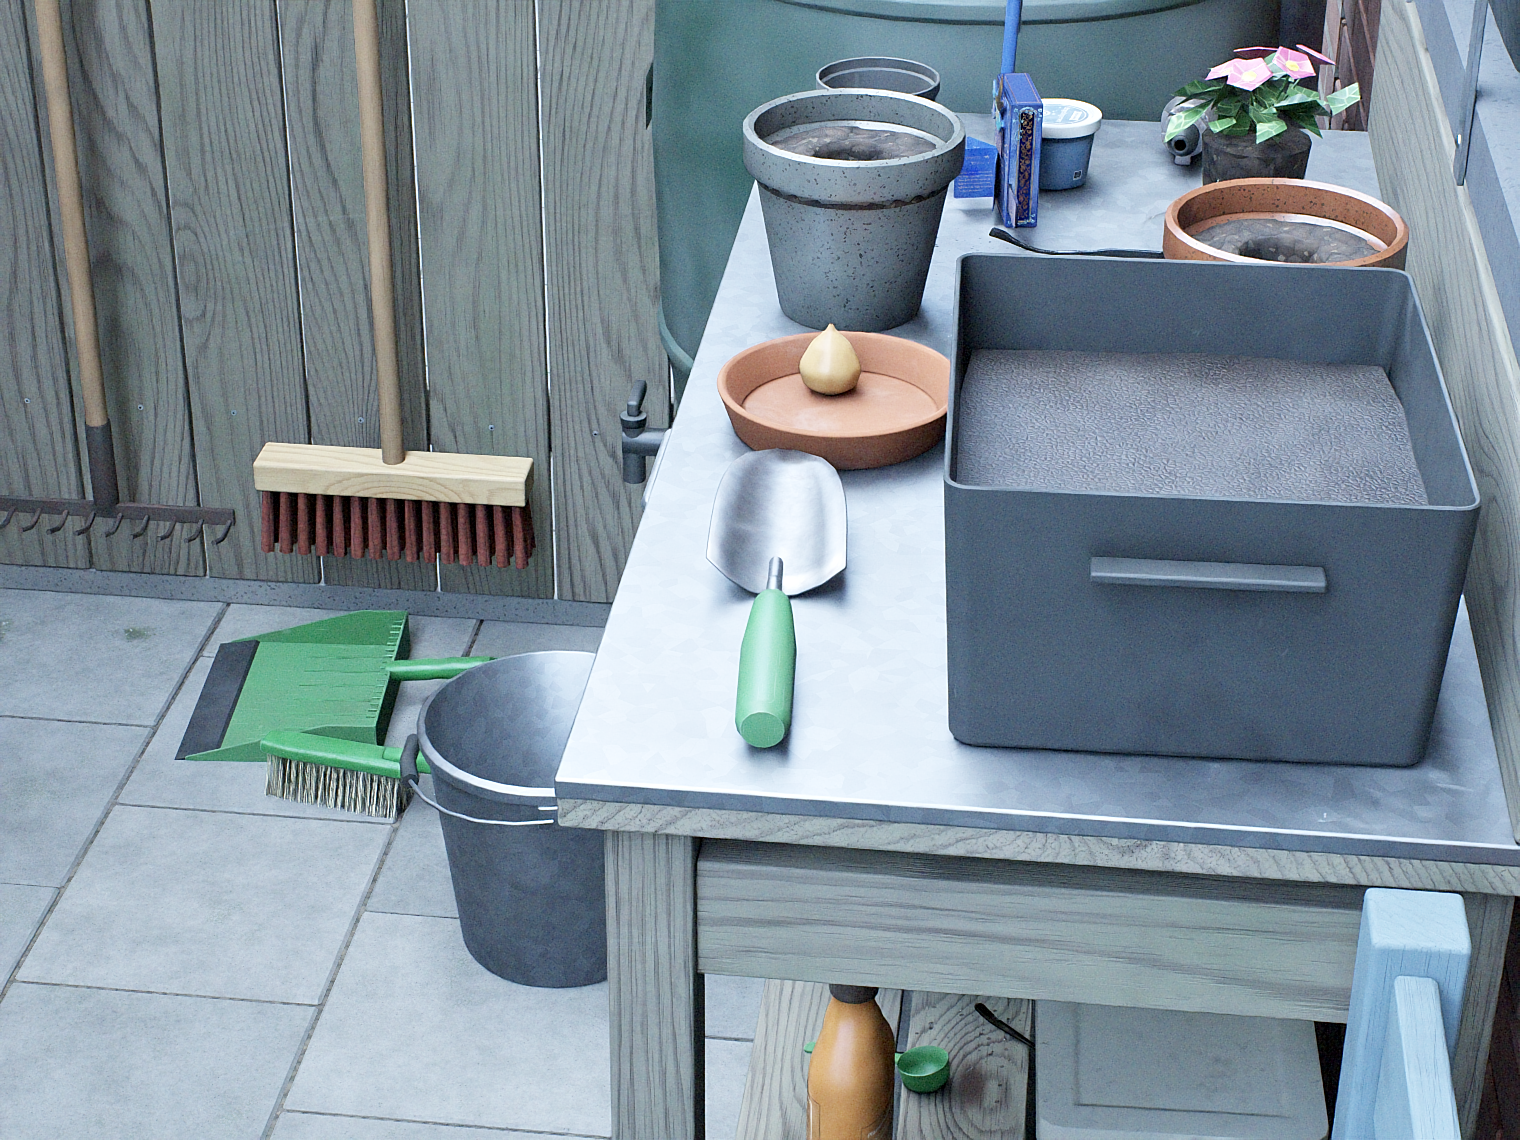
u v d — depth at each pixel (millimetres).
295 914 2708
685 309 2484
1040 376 1537
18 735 2989
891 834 1347
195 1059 2514
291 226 2997
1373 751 1359
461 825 2534
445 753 2628
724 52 2310
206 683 3081
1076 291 1553
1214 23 2274
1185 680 1346
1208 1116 1828
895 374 1740
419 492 3015
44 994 2596
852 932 1406
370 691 3064
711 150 2360
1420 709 1344
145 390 3112
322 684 3073
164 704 3045
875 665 1450
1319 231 1698
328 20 2878
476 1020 2564
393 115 2920
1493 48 1611
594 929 2571
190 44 2909
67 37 2921
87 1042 2535
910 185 1751
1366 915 1268
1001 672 1353
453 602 3201
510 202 2952
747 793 1345
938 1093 2094
